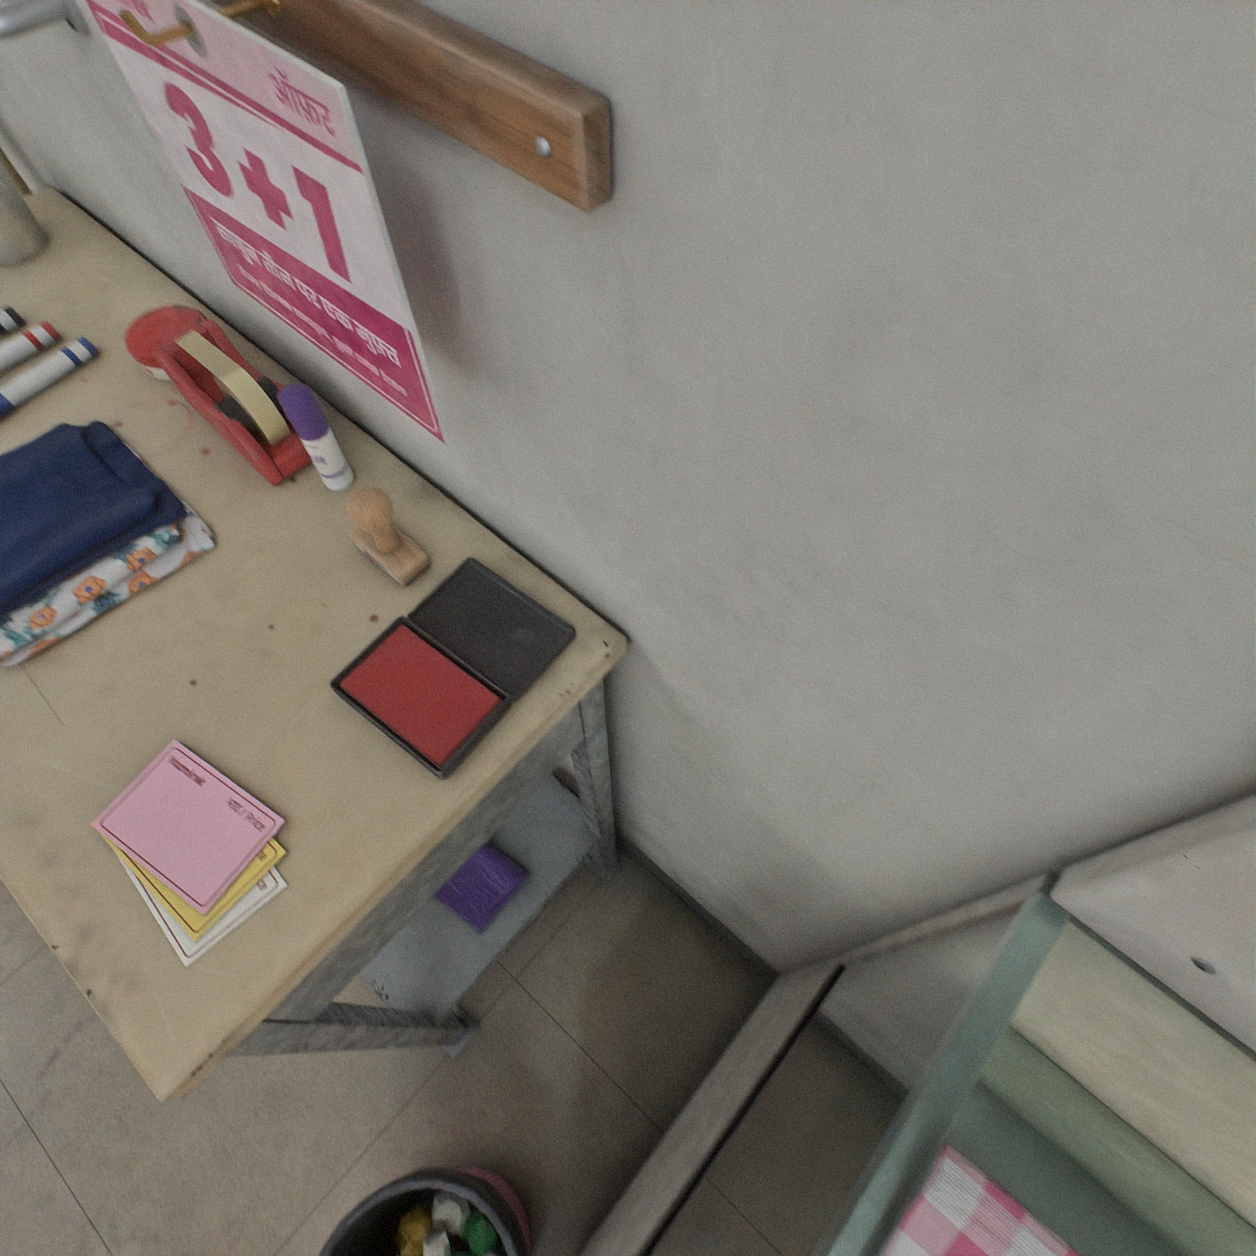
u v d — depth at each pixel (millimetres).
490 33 268
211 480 634
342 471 617
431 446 592
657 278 294
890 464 277
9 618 554
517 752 528
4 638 540
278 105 292
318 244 351
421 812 502
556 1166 1066
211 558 597
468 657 554
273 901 474
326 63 319
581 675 551
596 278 319
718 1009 1163
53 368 677
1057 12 159
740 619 438
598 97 249
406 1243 918
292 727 530
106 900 474
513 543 615
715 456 347
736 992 1174
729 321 284
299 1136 1081
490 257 362
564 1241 1026
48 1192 1047
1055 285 196
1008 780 364
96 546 581
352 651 559
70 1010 1155
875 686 388
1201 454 200
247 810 496
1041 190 184
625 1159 1071
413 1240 920
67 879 480
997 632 299
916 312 229
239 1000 447
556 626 567
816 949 846
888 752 426
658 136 249
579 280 328
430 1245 896
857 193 216
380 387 421
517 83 255
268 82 286
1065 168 177
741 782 633
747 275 263
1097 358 202
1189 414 195
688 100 232
